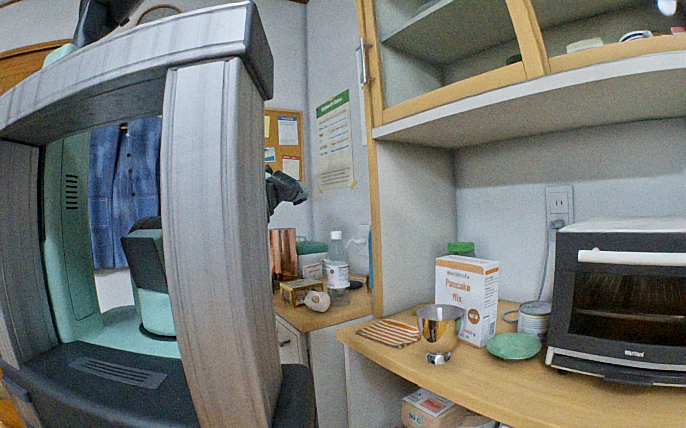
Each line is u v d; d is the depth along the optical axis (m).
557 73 0.311
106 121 0.259
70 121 0.227
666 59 0.163
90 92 0.183
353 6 1.189
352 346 0.569
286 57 1.526
